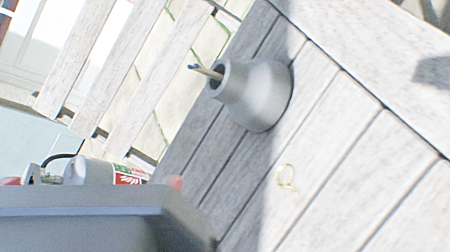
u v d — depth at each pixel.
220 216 0.632
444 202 0.397
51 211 0.176
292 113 0.576
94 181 1.536
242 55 0.698
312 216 0.504
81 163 1.554
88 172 1.536
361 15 0.530
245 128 0.643
